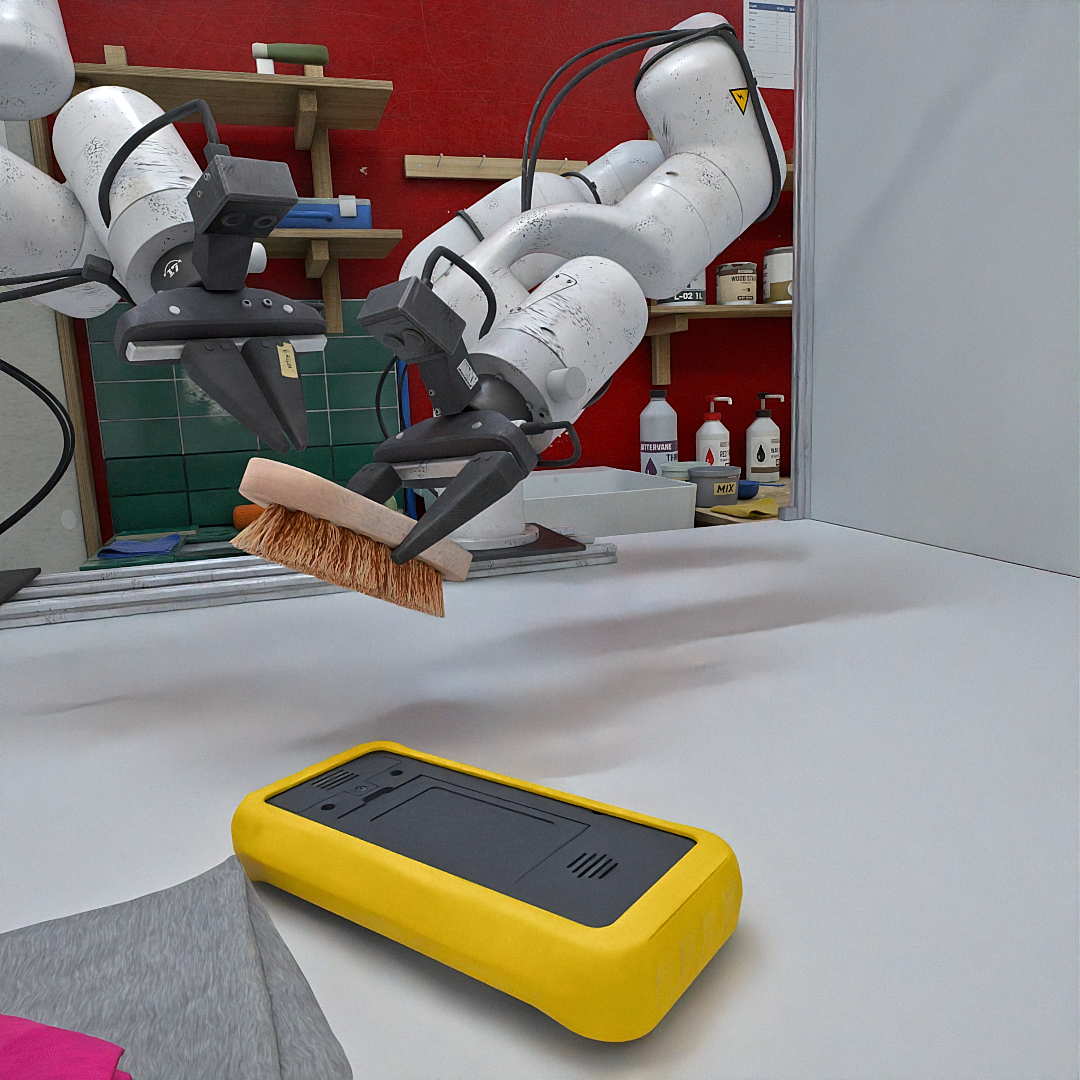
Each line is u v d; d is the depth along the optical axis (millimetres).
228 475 1858
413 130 1882
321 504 394
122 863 372
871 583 808
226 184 437
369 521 411
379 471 514
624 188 840
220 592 827
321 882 311
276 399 488
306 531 403
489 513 925
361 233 1608
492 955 264
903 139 955
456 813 341
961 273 895
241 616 786
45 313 1685
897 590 778
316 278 1870
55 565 1759
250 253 494
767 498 1749
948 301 915
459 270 596
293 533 399
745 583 829
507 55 1915
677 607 752
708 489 1755
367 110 1696
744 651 624
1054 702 506
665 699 537
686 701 532
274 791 360
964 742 457
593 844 310
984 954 291
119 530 1812
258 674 619
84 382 1770
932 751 448
